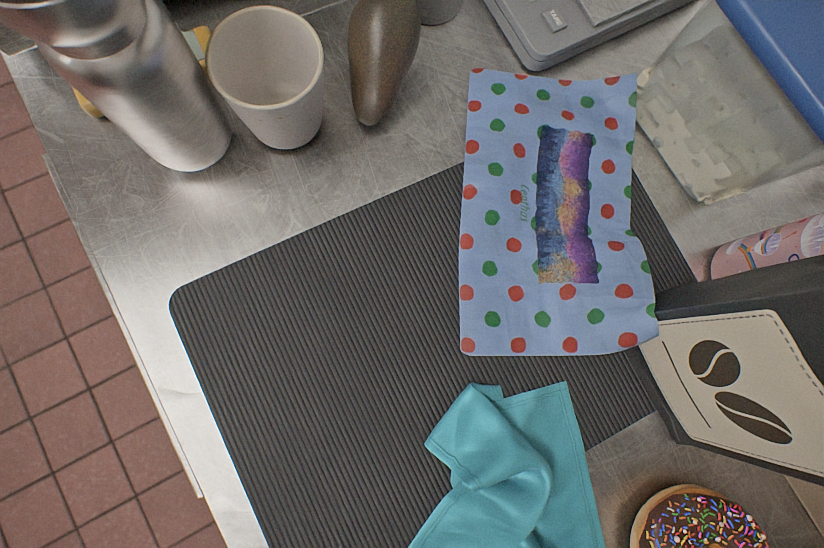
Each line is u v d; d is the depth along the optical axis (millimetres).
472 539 335
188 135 314
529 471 334
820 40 275
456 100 406
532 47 391
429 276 372
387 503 338
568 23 398
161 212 365
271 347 351
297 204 376
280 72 369
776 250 330
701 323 282
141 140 308
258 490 332
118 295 351
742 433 289
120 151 371
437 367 359
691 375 309
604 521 353
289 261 364
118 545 1109
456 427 342
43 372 1163
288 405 344
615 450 364
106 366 1178
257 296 357
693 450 369
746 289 265
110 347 1187
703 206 409
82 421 1150
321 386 349
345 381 351
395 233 375
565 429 358
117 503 1124
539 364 367
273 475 335
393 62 353
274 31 328
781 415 254
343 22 410
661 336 325
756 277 279
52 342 1177
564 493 353
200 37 372
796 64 270
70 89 376
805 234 310
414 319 364
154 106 272
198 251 362
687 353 304
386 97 366
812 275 225
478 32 420
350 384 351
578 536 347
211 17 399
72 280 1208
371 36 342
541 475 327
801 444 250
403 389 354
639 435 368
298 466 337
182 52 268
